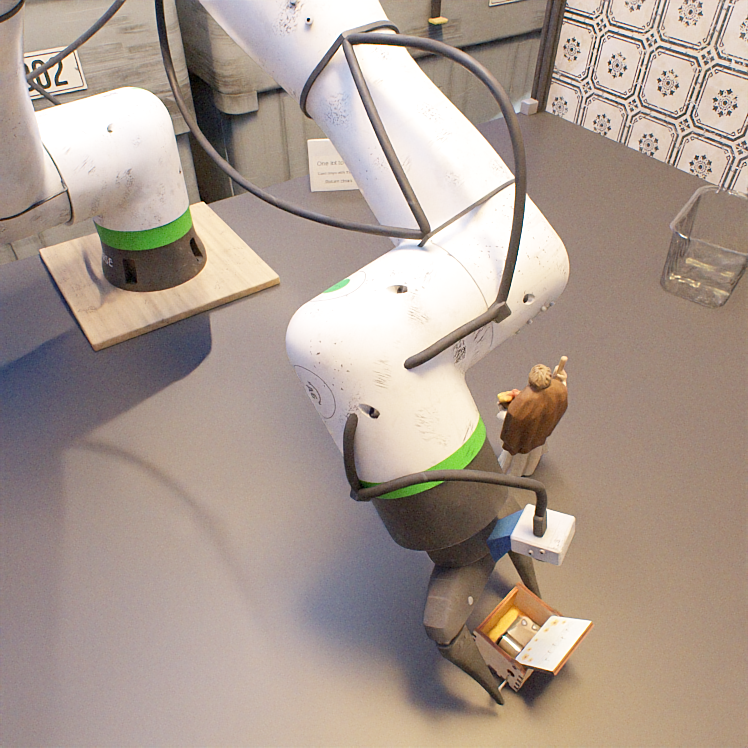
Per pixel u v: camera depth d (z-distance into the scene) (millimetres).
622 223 1104
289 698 530
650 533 649
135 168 804
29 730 510
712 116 1169
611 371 827
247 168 1860
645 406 781
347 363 391
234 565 618
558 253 463
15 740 505
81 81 1413
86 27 1364
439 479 404
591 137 1369
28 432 741
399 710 524
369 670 547
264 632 570
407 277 413
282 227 1083
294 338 406
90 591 597
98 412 765
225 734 509
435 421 412
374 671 546
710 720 520
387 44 424
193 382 804
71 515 658
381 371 393
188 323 891
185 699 528
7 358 834
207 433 742
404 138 449
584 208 1141
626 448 732
